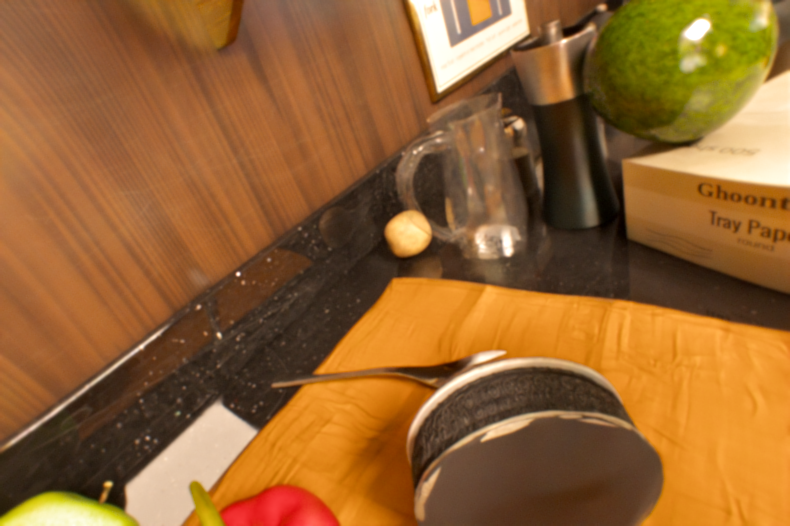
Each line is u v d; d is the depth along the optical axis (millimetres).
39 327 290
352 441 288
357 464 272
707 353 256
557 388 162
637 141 518
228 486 289
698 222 301
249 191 395
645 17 274
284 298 421
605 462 162
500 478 164
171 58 334
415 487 179
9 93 269
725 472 206
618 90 292
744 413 224
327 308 433
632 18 279
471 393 170
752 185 260
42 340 292
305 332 411
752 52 266
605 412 159
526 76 359
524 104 748
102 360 321
